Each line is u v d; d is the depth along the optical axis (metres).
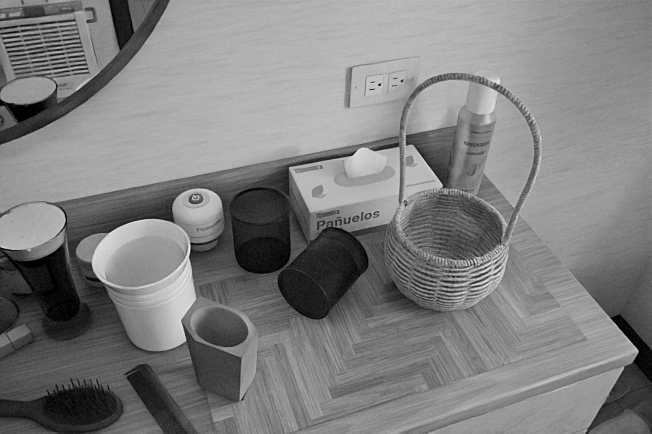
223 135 0.934
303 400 0.750
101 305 0.855
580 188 1.332
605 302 1.717
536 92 1.101
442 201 0.887
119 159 0.900
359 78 0.943
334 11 0.865
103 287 0.879
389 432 0.726
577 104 1.158
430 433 0.766
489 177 1.207
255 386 0.763
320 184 0.948
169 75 0.842
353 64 0.932
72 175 0.891
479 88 0.913
